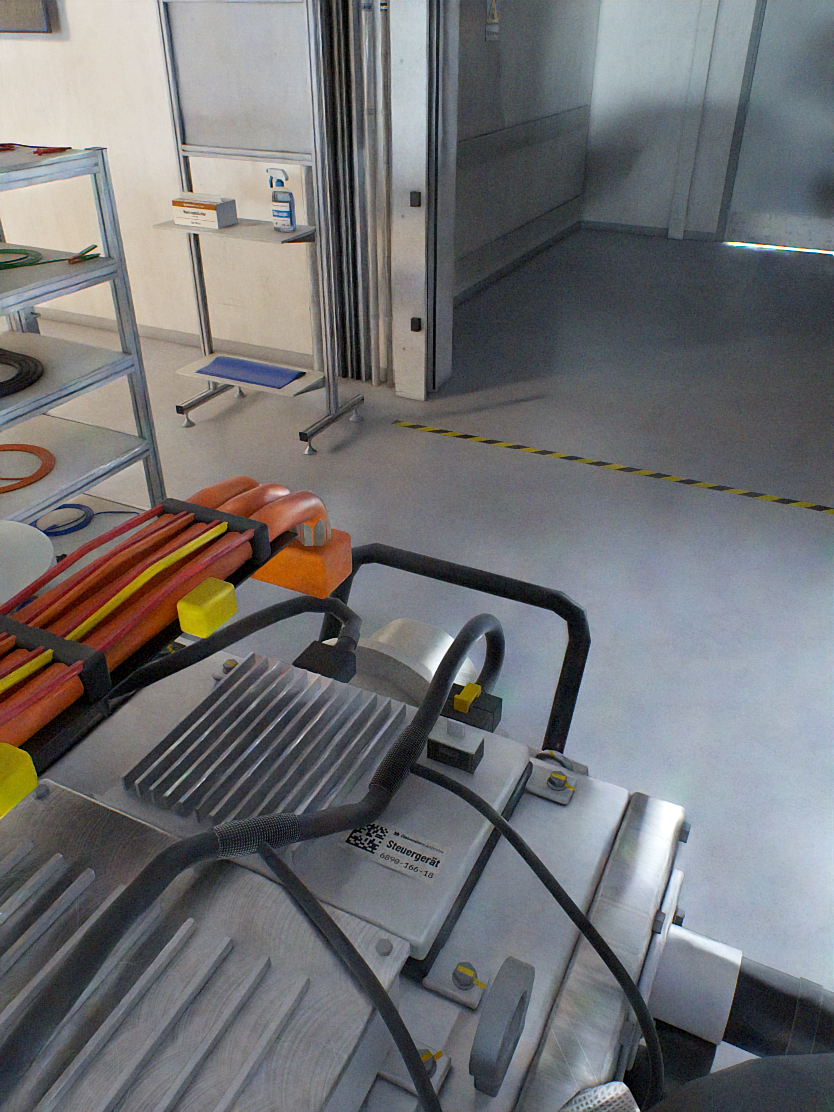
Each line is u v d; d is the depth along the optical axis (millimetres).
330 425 3846
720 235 7159
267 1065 355
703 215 7148
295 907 417
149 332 5067
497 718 608
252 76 3295
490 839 521
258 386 3675
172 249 4712
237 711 583
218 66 3337
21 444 2631
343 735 557
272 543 582
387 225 4011
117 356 2519
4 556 631
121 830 456
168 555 512
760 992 494
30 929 401
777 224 6938
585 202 7511
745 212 6999
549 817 553
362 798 527
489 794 530
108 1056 358
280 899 421
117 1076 351
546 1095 412
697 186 7066
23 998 373
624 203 7374
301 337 4612
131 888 396
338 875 480
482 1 4961
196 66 3377
